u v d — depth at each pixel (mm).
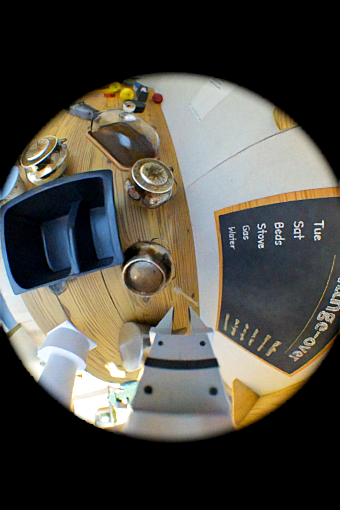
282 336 83
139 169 123
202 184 214
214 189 190
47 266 103
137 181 127
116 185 173
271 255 115
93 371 143
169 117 163
